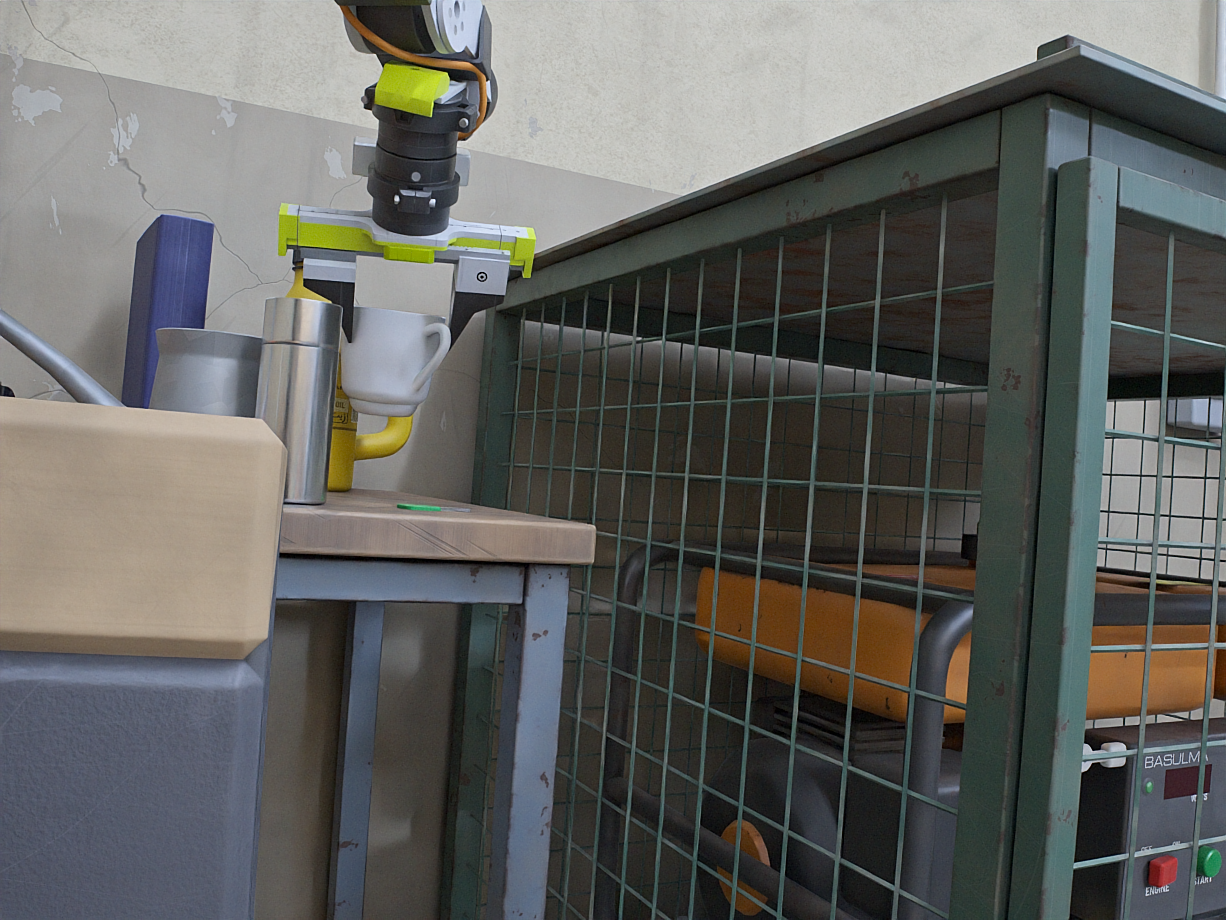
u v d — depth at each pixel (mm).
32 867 65
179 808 68
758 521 1334
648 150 1261
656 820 989
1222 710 1781
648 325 1193
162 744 68
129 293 1002
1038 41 1567
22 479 66
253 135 1054
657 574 1268
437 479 1144
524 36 1188
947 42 1481
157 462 68
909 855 698
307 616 1080
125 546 67
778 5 1347
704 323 1227
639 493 1257
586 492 1225
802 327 1271
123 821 67
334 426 895
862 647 830
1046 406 475
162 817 68
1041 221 481
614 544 1242
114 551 67
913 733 703
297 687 1076
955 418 1487
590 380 1227
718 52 1306
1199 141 537
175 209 1020
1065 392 466
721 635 712
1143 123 520
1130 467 1662
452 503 862
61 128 973
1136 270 835
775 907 876
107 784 67
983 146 516
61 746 66
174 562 68
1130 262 810
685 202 746
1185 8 1733
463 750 1095
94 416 68
